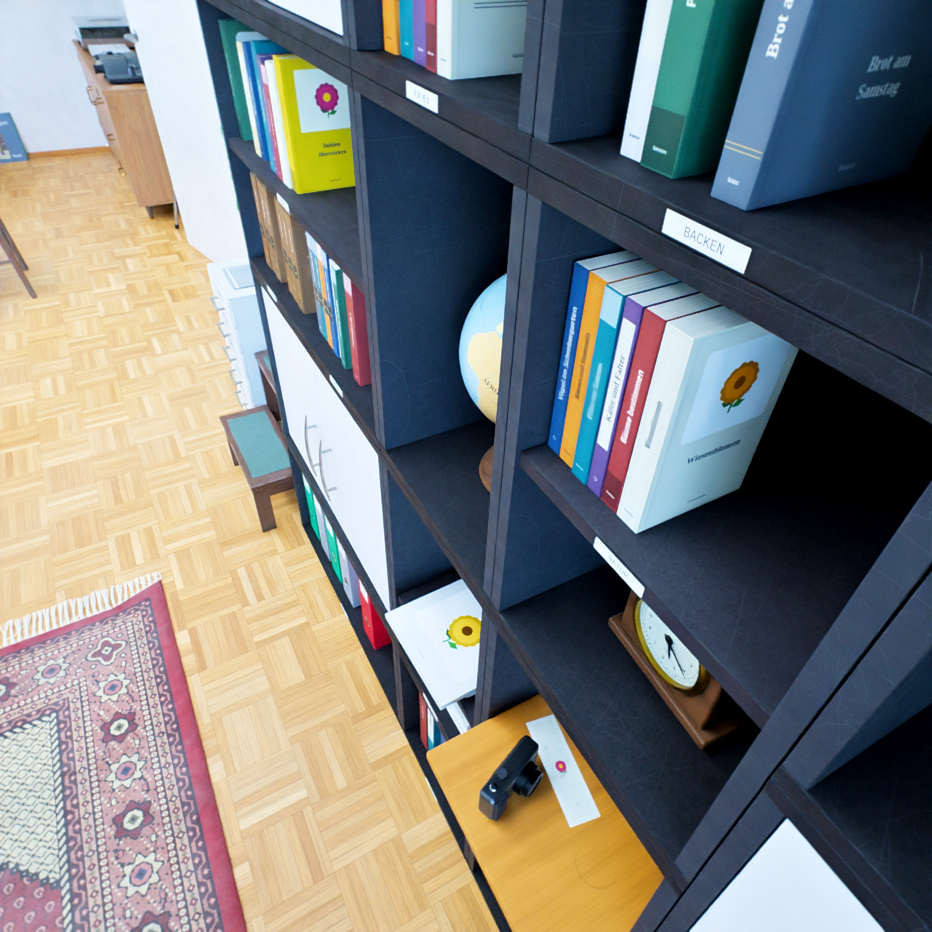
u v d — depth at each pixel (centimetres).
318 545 210.2
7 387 280.6
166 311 333.8
